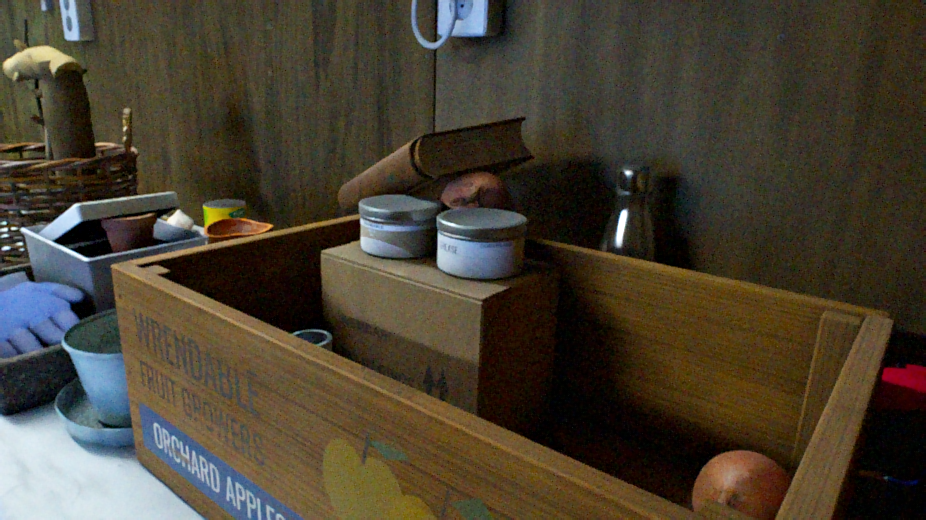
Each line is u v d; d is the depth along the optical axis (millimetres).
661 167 708
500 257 524
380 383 325
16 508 498
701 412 544
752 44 624
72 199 974
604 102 736
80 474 542
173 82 1346
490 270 524
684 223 705
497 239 517
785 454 506
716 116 660
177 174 1417
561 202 800
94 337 650
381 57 947
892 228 582
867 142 581
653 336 558
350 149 1033
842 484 256
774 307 488
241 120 1214
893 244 584
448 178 624
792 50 604
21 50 982
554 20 755
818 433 292
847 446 282
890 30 553
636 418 586
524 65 793
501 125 655
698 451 553
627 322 571
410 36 902
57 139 979
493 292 500
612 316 580
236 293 590
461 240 521
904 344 595
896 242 582
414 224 574
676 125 688
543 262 586
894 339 599
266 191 1209
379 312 565
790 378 491
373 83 968
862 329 420
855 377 349
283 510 406
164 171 1453
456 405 526
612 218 677
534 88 791
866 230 595
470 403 515
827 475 261
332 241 671
